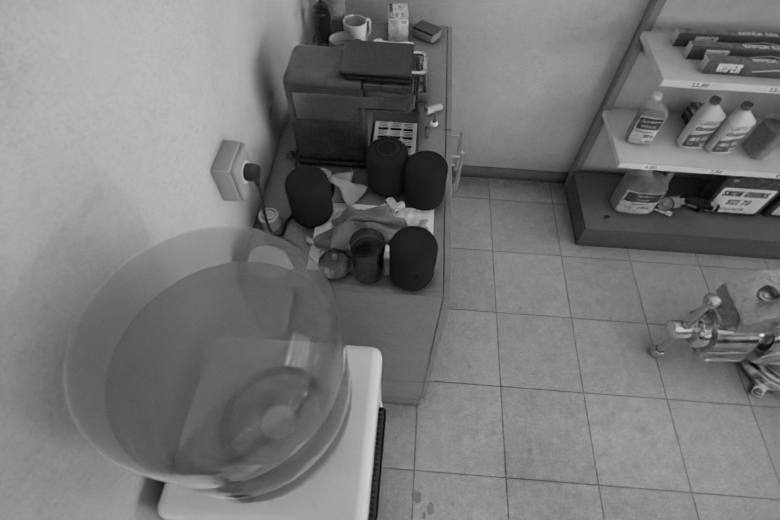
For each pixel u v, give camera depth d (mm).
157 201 696
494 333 1932
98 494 606
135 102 624
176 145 740
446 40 1618
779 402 1797
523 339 1920
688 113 1926
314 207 1051
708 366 1874
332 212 1126
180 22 725
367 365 826
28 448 484
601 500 1583
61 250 510
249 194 1090
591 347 1908
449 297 1026
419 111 1359
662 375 1847
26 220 460
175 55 717
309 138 1162
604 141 2166
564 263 2147
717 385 1829
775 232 2109
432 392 1782
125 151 610
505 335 1928
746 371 1842
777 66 1501
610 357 1885
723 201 2088
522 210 2326
